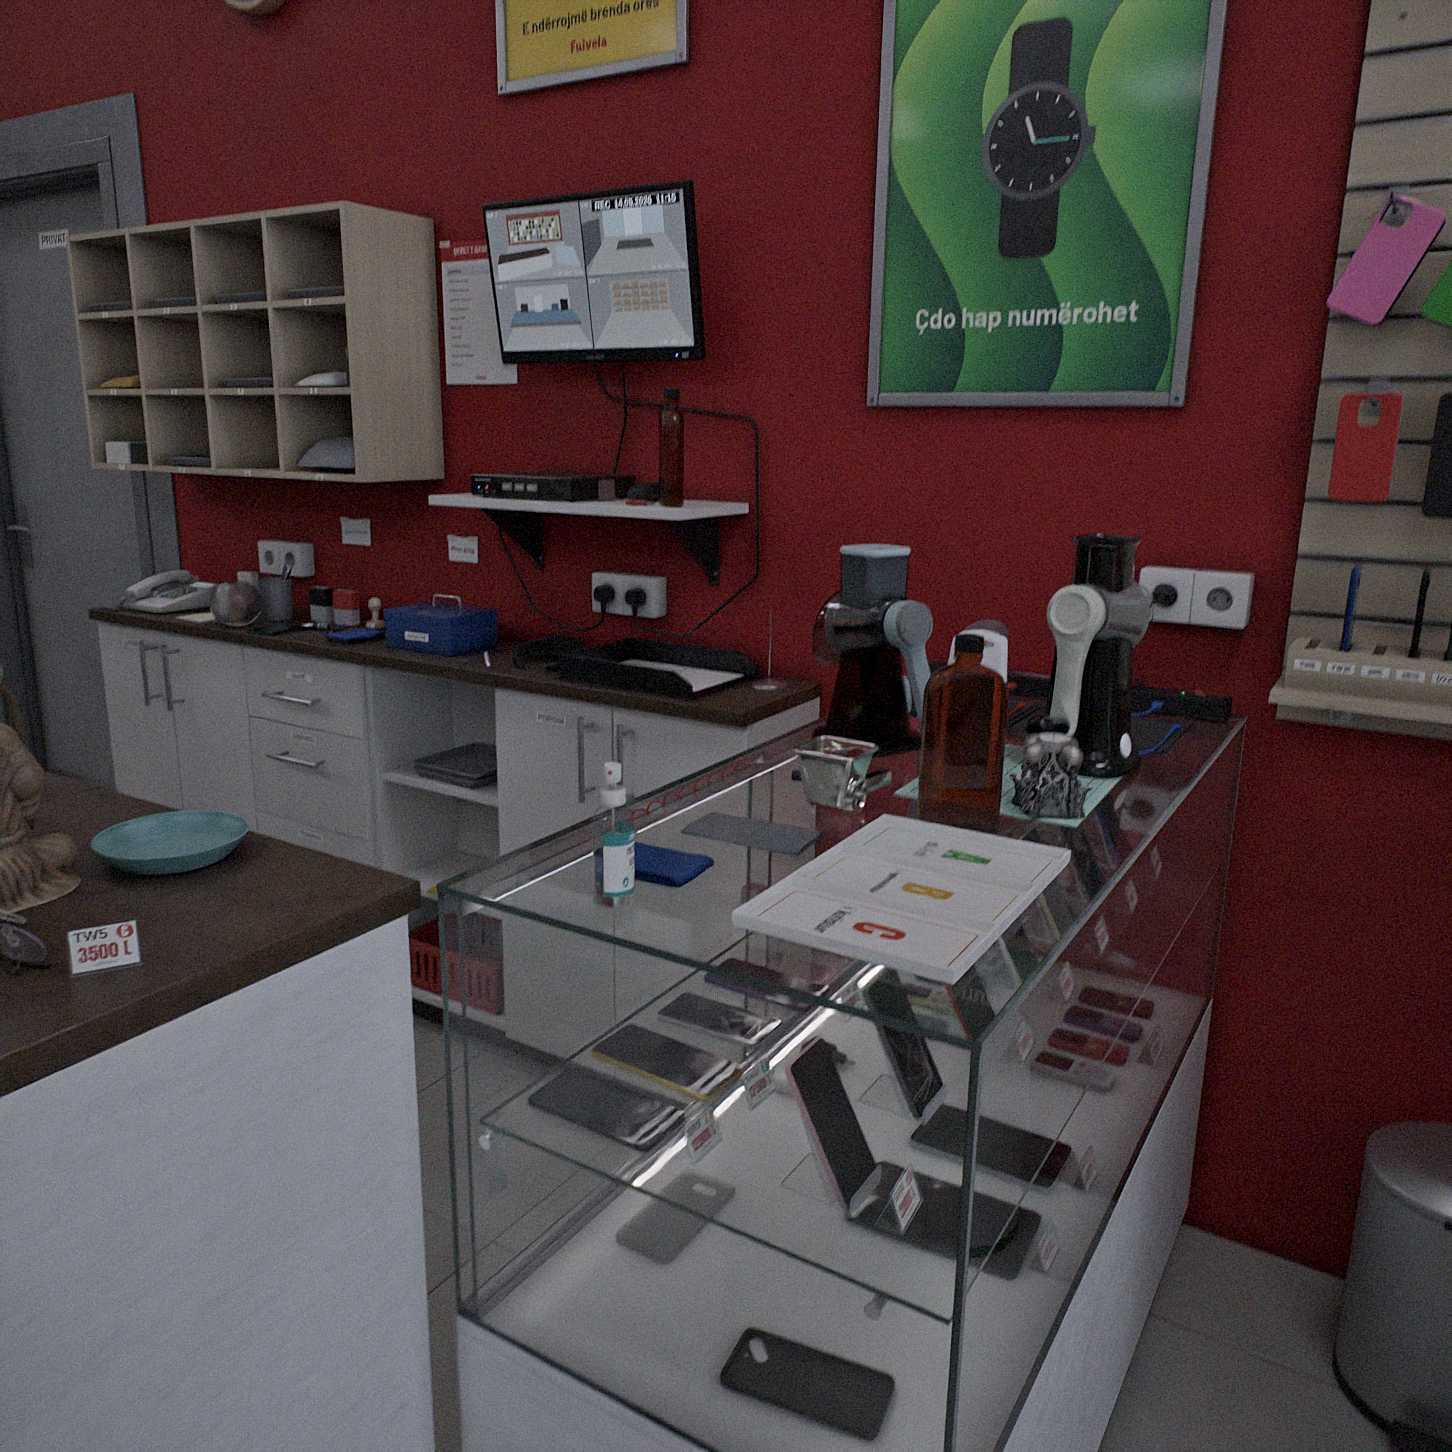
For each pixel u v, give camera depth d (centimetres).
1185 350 181.9
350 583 296.0
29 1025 86.5
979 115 192.2
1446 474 158.9
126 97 304.4
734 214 219.7
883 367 209.3
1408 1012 184.6
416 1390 124.8
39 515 384.1
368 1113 113.1
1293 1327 187.5
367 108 262.6
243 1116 100.6
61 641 391.9
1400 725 175.7
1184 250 180.0
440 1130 236.3
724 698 215.3
